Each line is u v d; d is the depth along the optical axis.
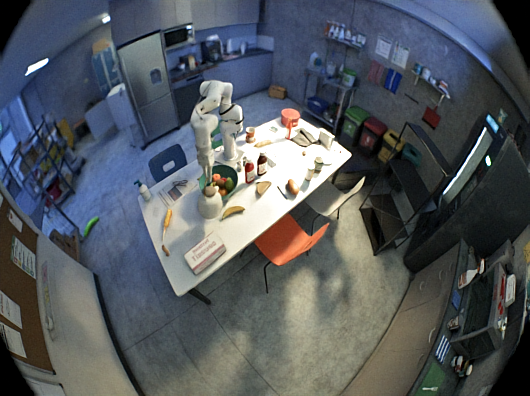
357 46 1.941
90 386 0.389
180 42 2.222
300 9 2.330
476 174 0.767
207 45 2.642
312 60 2.561
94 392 0.378
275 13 2.740
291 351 1.285
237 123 1.271
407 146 2.044
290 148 1.640
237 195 1.324
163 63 2.152
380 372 0.798
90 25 1.448
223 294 1.584
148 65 2.000
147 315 1.373
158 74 2.266
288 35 2.884
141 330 1.270
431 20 0.820
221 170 1.356
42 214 0.908
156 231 1.130
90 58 2.346
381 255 1.796
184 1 1.749
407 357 0.678
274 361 1.233
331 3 1.873
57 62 1.568
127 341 1.163
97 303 1.202
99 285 1.428
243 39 3.344
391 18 1.360
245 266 1.755
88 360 0.575
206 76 2.893
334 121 2.907
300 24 2.544
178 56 2.731
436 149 1.011
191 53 2.765
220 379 1.109
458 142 1.422
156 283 1.580
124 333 1.205
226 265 1.753
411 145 2.076
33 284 0.405
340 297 1.562
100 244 1.736
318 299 1.563
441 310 0.690
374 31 1.695
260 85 3.848
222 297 1.567
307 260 1.798
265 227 1.182
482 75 0.636
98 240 1.763
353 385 0.916
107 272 1.550
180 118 3.004
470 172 0.858
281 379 1.129
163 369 1.083
